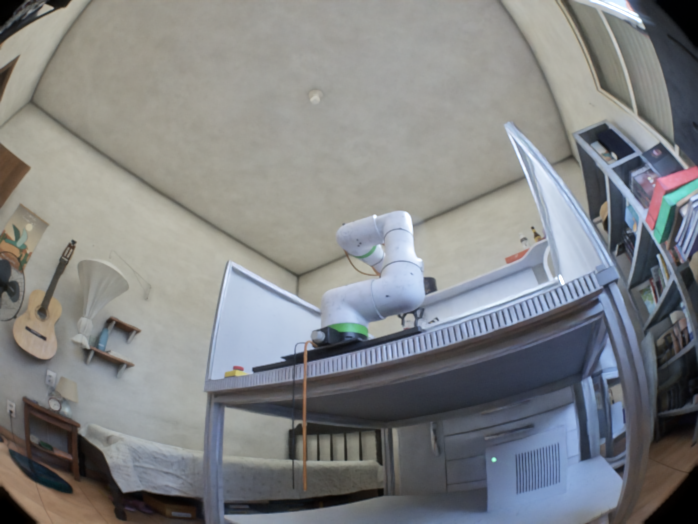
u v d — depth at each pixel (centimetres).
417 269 97.5
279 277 377.9
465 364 61.7
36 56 96.9
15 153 145.6
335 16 160.7
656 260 128.9
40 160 172.1
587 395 111.2
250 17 156.2
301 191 294.7
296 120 233.1
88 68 157.5
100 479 113.5
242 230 335.7
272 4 149.0
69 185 197.5
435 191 296.2
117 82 179.2
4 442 49.4
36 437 91.5
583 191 226.3
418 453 160.9
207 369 107.2
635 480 18.7
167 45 163.3
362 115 230.8
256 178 279.8
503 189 286.1
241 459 131.9
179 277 267.0
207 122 227.6
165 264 260.0
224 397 95.0
